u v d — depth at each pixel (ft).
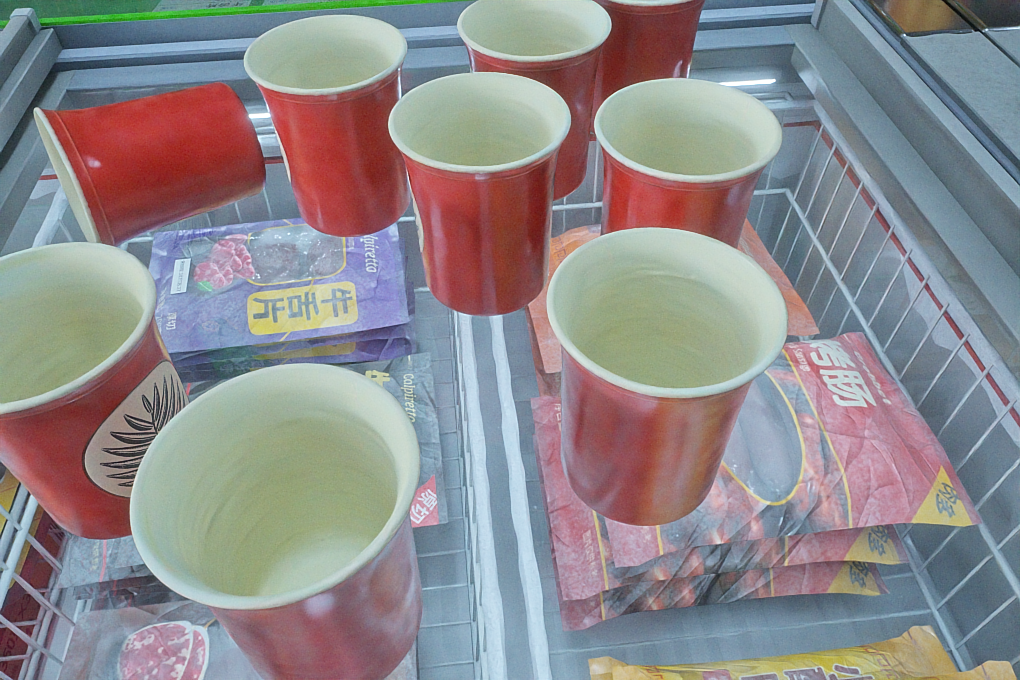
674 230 1.073
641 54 1.666
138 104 1.505
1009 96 1.771
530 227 1.330
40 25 2.087
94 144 1.423
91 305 1.120
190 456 0.876
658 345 1.193
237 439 0.925
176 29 2.142
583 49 1.432
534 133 1.385
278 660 0.877
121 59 2.119
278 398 0.924
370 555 0.749
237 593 0.987
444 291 1.436
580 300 1.069
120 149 1.444
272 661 0.885
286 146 1.491
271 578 1.076
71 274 1.088
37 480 1.024
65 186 1.625
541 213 1.334
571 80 1.484
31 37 2.055
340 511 1.080
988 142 1.682
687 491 1.092
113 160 1.436
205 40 2.172
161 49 2.135
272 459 0.975
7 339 1.086
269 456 0.970
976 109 1.737
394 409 0.870
